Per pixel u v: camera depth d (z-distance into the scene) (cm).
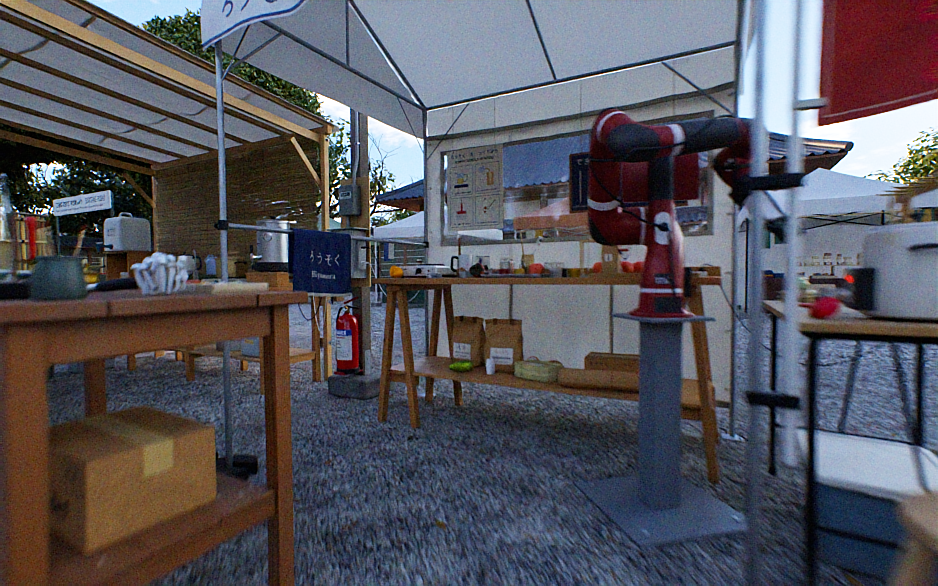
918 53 83.8
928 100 81.7
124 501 80.2
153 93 306.3
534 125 274.9
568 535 143.2
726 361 228.0
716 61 228.8
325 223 352.9
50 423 259.8
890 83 85.3
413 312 997.7
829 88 89.3
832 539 127.2
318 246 224.4
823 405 280.3
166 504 85.8
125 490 80.2
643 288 156.8
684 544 137.3
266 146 380.1
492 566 130.3
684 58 233.9
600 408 278.2
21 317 59.9
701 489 169.7
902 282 103.2
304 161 340.0
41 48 260.5
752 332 96.1
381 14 249.3
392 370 253.1
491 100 287.8
